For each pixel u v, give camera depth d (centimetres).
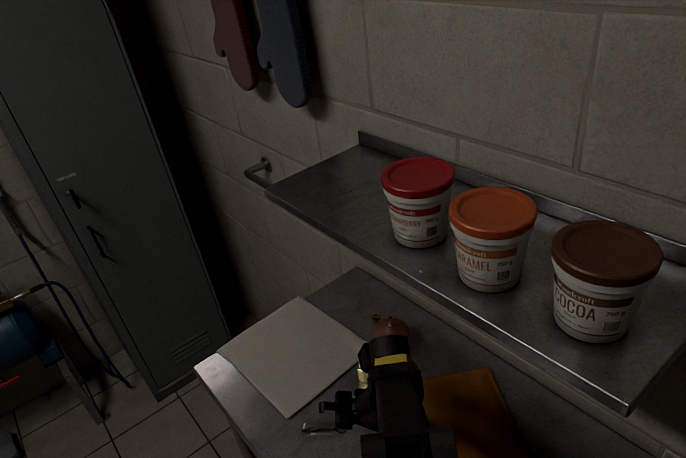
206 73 160.0
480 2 71.8
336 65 104.9
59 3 138.6
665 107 58.8
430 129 91.7
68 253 211.3
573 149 70.8
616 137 65.0
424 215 70.8
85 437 205.7
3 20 132.4
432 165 74.3
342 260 144.8
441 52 81.4
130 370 233.6
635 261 51.3
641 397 51.2
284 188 97.0
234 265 238.0
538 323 60.0
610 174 68.0
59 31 141.1
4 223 191.7
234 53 124.4
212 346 221.8
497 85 75.8
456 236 63.4
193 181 227.8
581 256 53.0
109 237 173.2
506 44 71.5
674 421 78.4
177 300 200.8
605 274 49.6
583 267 50.8
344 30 97.8
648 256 51.5
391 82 93.9
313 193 93.8
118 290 182.9
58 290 214.5
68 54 144.6
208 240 252.8
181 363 214.4
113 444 201.4
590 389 52.7
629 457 83.6
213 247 253.2
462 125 85.0
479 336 108.8
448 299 65.7
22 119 143.6
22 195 191.8
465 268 64.8
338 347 112.0
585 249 53.8
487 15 71.8
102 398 221.8
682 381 74.0
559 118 70.3
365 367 81.8
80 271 217.4
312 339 115.1
